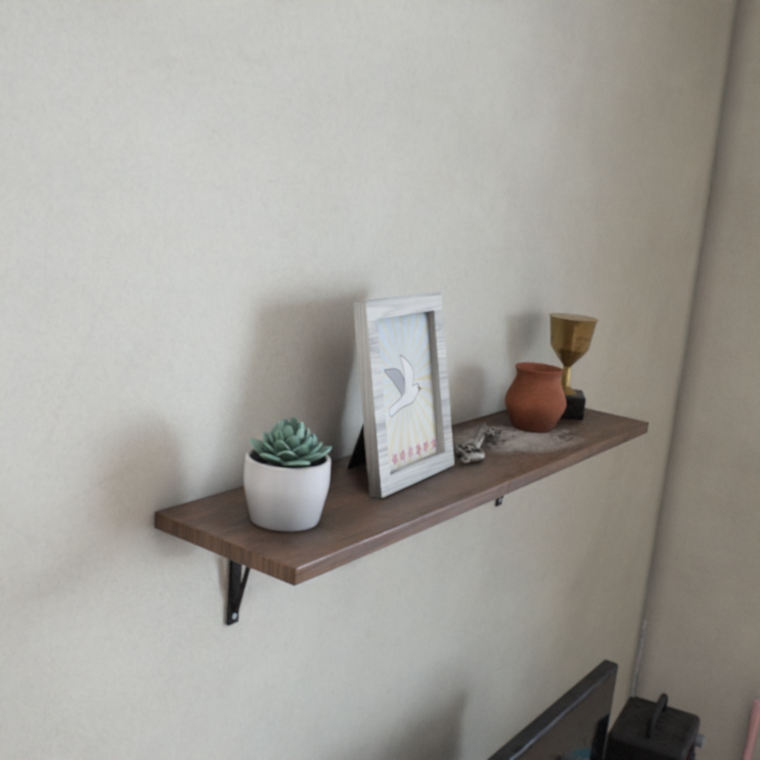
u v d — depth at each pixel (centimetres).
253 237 100.1
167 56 86.6
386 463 106.4
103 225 84.7
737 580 218.2
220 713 110.9
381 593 134.0
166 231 90.6
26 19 74.9
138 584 96.5
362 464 117.7
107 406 89.1
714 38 196.3
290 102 100.6
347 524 97.5
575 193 158.2
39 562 86.2
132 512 94.1
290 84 100.0
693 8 184.2
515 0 132.0
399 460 110.7
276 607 115.5
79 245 83.1
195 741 108.2
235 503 100.5
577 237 162.0
